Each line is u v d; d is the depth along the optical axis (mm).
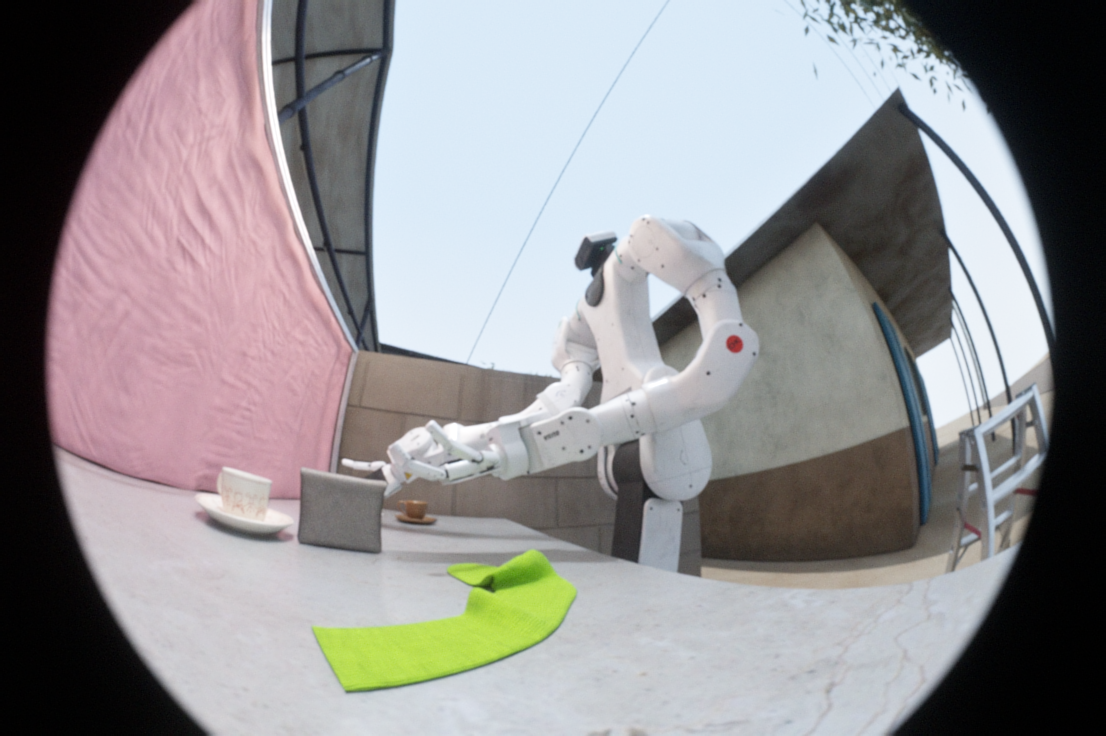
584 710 69
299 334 743
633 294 689
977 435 238
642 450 529
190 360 289
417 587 223
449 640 126
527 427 497
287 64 779
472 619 162
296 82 518
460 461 414
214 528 167
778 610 120
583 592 240
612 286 684
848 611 76
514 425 486
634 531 511
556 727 59
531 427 478
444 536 568
